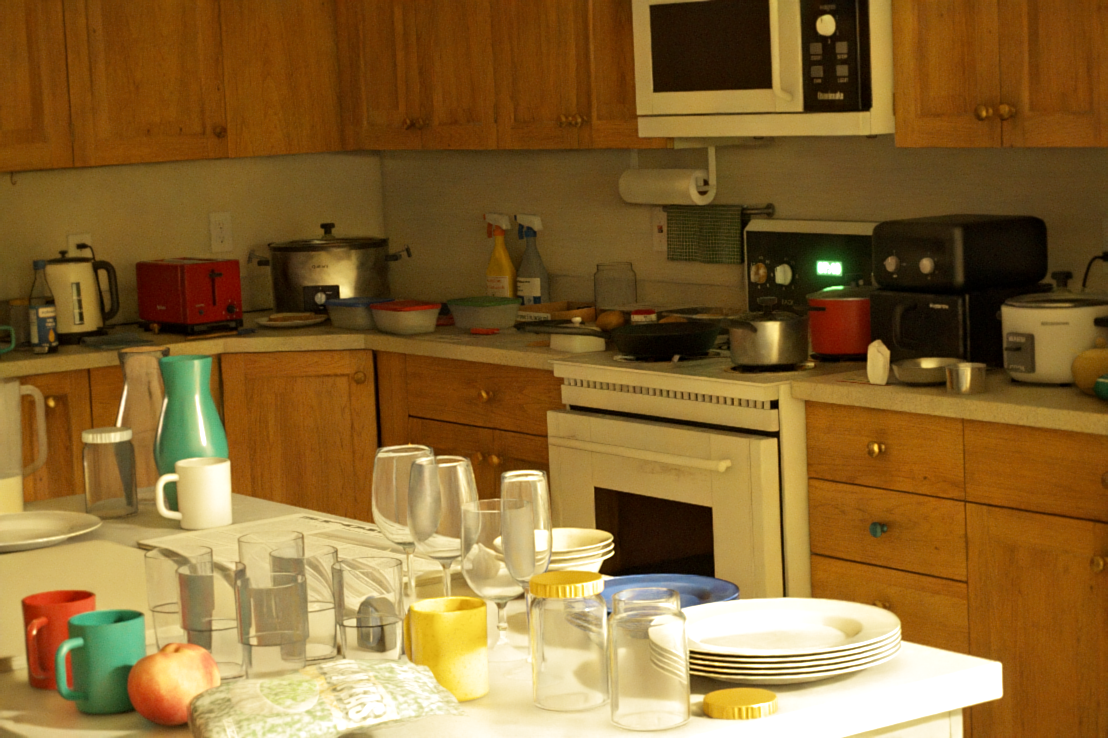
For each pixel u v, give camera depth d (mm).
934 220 5212
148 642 3003
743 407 5280
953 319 5101
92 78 6701
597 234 6764
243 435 6664
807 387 5170
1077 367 4763
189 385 3854
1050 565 4726
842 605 2833
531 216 6849
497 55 6483
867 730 2616
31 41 6591
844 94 5313
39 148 6619
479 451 6202
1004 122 5075
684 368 5505
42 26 6602
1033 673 4787
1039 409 4653
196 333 6785
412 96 6826
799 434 5242
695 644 2683
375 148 7006
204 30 6874
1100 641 4639
